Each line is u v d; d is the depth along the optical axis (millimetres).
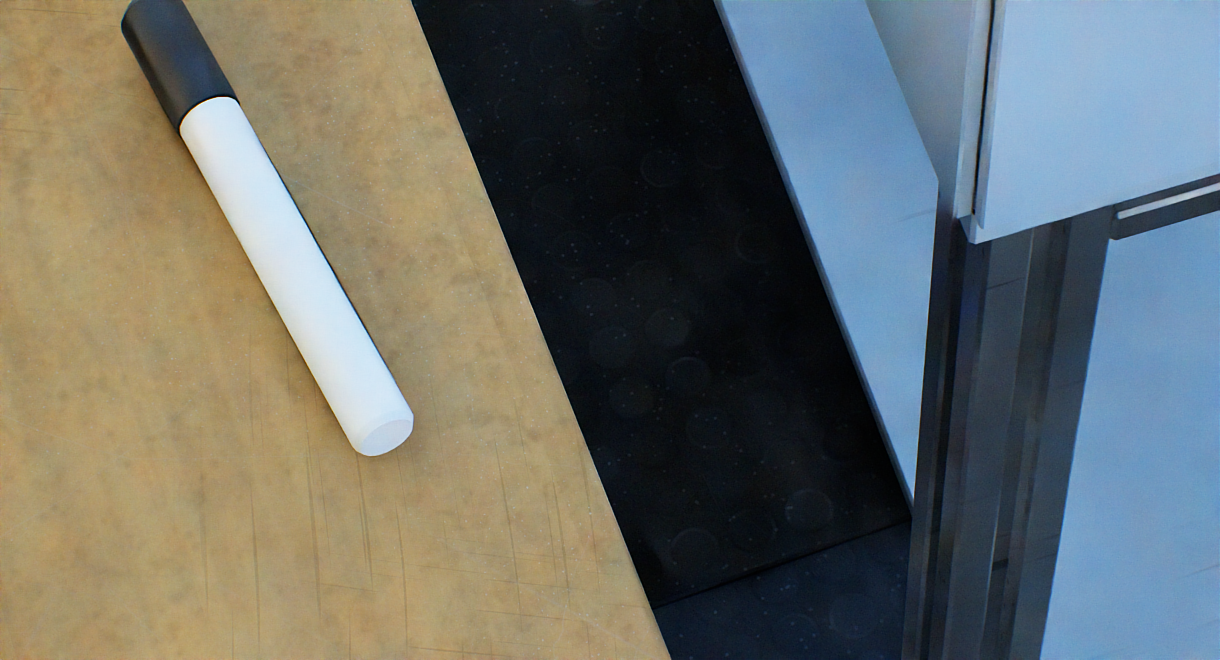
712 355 1866
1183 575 1540
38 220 867
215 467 833
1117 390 1585
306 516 826
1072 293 1123
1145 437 1573
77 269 860
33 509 829
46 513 829
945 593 1308
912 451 1574
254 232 846
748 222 1904
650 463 1837
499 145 1933
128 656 811
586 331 1876
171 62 868
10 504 830
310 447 834
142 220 866
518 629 810
